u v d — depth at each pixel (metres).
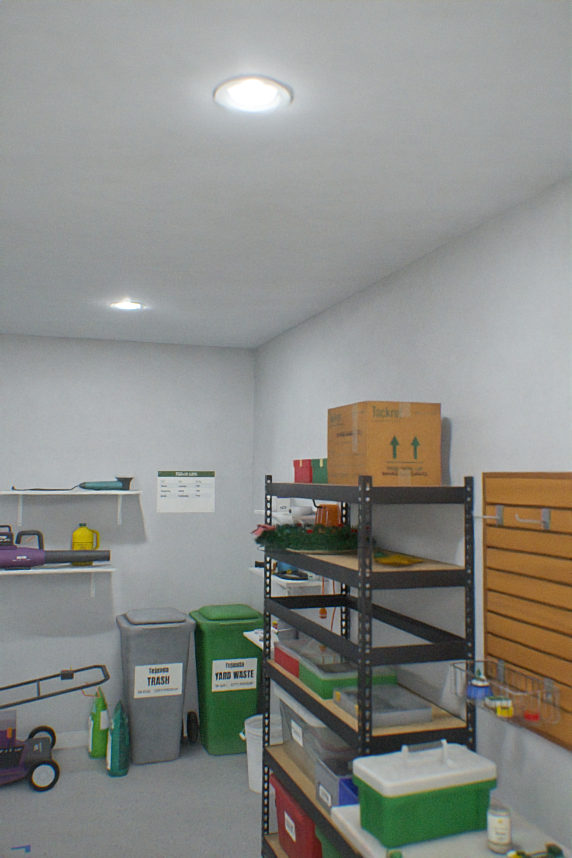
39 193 2.688
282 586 4.929
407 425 3.011
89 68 1.861
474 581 2.950
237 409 5.862
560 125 2.143
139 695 5.024
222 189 2.633
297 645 3.917
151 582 5.597
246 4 1.604
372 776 2.407
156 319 4.845
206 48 1.769
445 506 3.166
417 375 3.423
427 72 1.866
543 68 1.847
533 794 2.586
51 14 1.647
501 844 2.329
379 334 3.807
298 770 3.580
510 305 2.774
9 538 5.095
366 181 2.552
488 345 2.900
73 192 2.675
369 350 3.914
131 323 4.981
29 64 1.847
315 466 3.584
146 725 5.042
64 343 5.498
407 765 2.514
